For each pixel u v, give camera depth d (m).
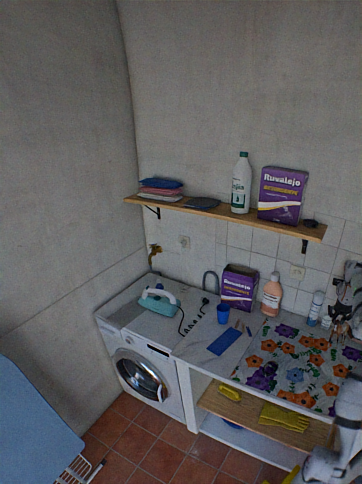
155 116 1.233
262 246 1.416
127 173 1.400
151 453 1.644
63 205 1.110
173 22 0.964
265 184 1.084
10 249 0.952
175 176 1.394
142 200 1.349
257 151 1.144
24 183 0.921
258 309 1.572
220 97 1.061
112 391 1.888
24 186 0.925
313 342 1.378
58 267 1.194
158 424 1.823
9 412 0.950
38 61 0.848
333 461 0.641
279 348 1.332
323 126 0.969
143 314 1.514
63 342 1.350
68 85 0.944
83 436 1.673
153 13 0.978
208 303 1.635
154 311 1.525
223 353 1.285
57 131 0.964
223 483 1.528
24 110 0.849
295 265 1.394
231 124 1.116
